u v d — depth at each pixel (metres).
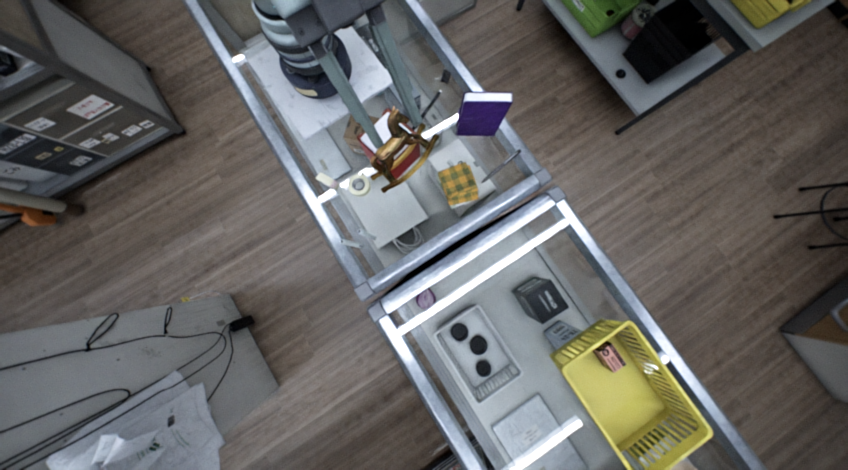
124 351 0.916
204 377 1.110
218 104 1.673
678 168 1.615
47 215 1.509
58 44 1.141
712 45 1.520
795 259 1.538
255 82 1.695
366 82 0.680
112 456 0.669
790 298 1.507
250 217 1.572
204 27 0.712
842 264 1.534
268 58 0.689
